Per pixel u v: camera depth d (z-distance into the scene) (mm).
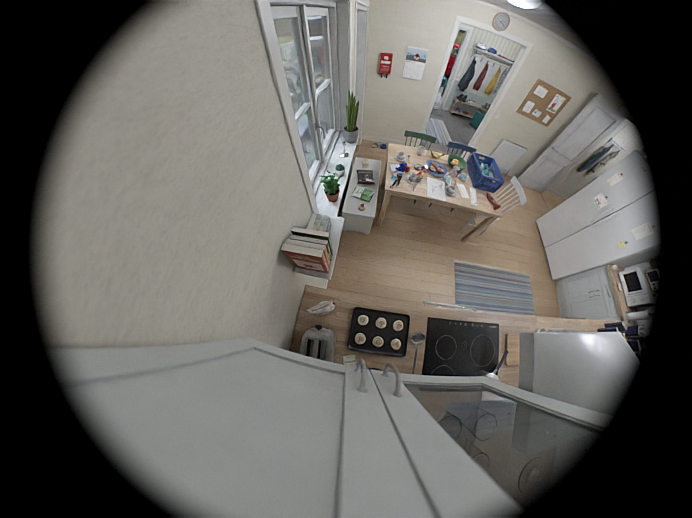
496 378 706
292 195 683
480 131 2269
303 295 1041
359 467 96
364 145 3013
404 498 65
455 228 2256
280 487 69
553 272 1829
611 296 950
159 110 144
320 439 135
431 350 883
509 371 782
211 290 329
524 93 1459
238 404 156
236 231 392
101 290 117
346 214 1877
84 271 97
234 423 122
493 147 2435
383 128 2793
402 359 878
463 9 928
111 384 80
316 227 818
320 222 829
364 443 130
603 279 1083
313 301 1026
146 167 155
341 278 2002
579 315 1321
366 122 2751
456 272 1989
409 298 1890
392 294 1915
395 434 149
